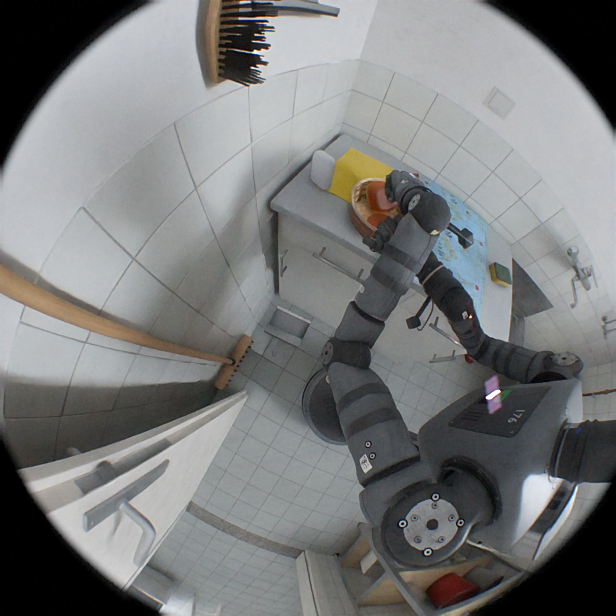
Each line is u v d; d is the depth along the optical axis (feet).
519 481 0.301
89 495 0.227
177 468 1.161
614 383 1.327
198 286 1.563
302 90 1.130
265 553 2.678
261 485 3.319
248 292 2.802
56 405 0.457
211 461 3.243
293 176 2.048
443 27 0.591
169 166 0.718
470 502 0.361
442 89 1.252
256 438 3.629
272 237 2.548
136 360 1.131
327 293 2.975
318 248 2.145
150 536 0.347
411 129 1.862
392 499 0.474
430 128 1.726
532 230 1.861
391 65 1.266
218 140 0.883
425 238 0.855
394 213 1.931
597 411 1.563
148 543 0.325
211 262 1.575
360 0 0.510
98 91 0.193
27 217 0.199
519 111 0.911
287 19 0.478
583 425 0.267
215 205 1.231
